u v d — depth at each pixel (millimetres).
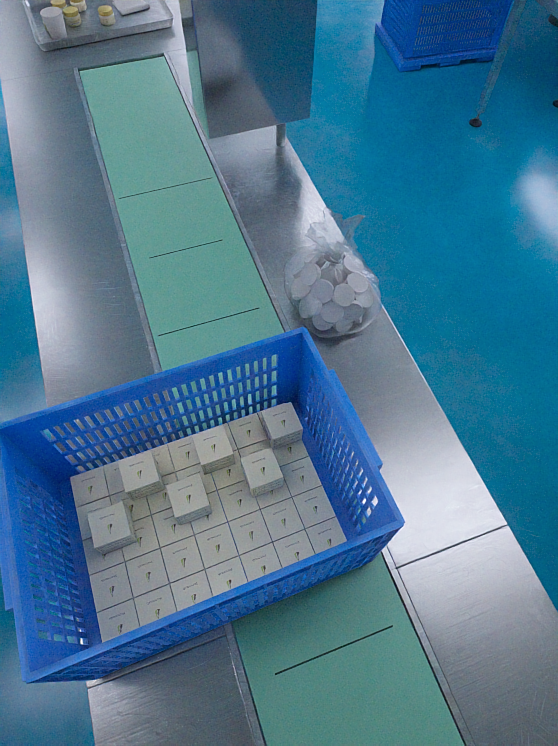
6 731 1456
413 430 1099
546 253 2403
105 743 819
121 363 1177
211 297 1276
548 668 878
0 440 779
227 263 1333
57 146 1565
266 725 833
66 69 1775
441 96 3027
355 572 953
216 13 1145
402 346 1208
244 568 891
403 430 1099
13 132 1597
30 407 1971
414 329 2175
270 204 1446
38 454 895
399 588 939
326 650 888
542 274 2337
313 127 2865
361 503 887
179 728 830
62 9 1917
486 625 910
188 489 908
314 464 1044
